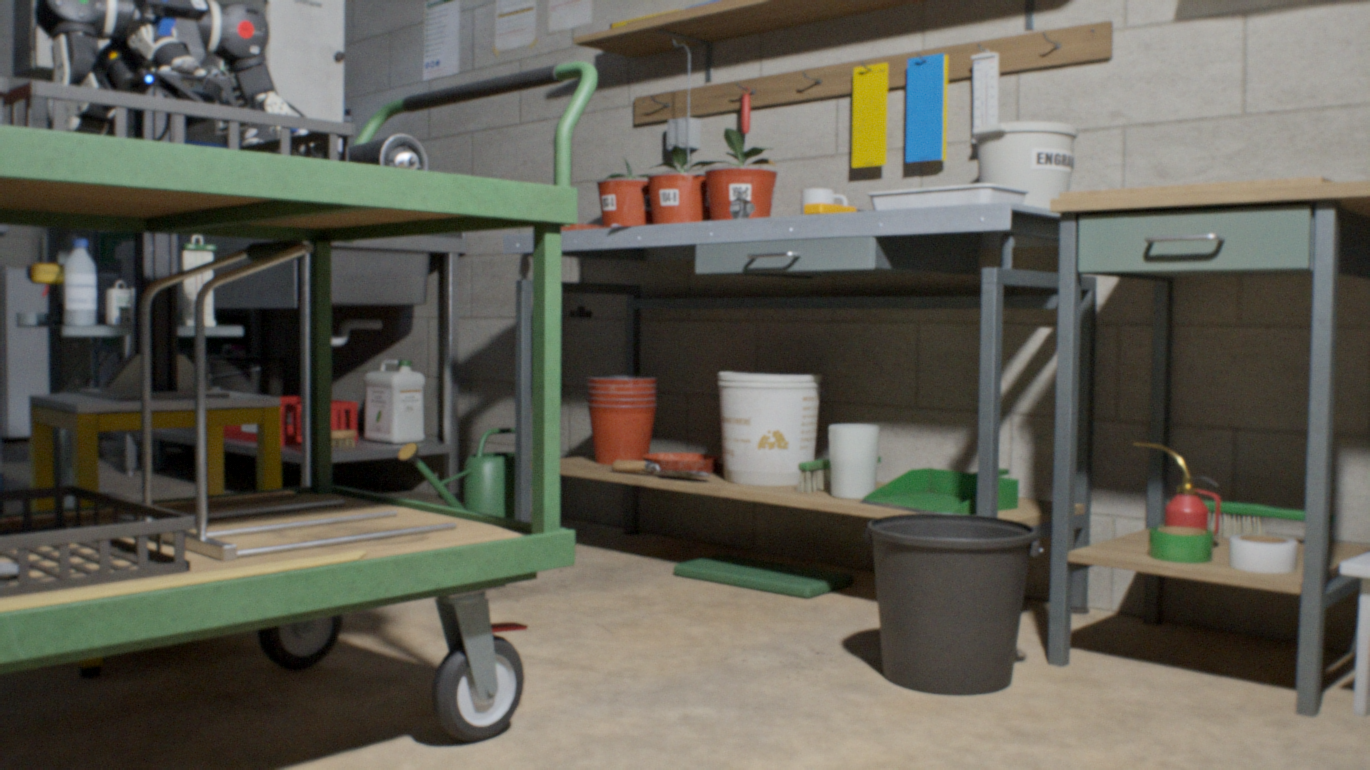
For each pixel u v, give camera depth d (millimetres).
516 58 3985
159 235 2221
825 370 3168
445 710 1741
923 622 2043
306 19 3171
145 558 1476
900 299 2938
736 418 2897
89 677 2063
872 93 2981
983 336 2329
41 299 5896
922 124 2882
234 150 1398
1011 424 2809
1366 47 2267
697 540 3494
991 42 2792
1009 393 2811
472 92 2065
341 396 4773
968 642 2030
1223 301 2471
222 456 2491
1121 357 2624
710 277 3431
